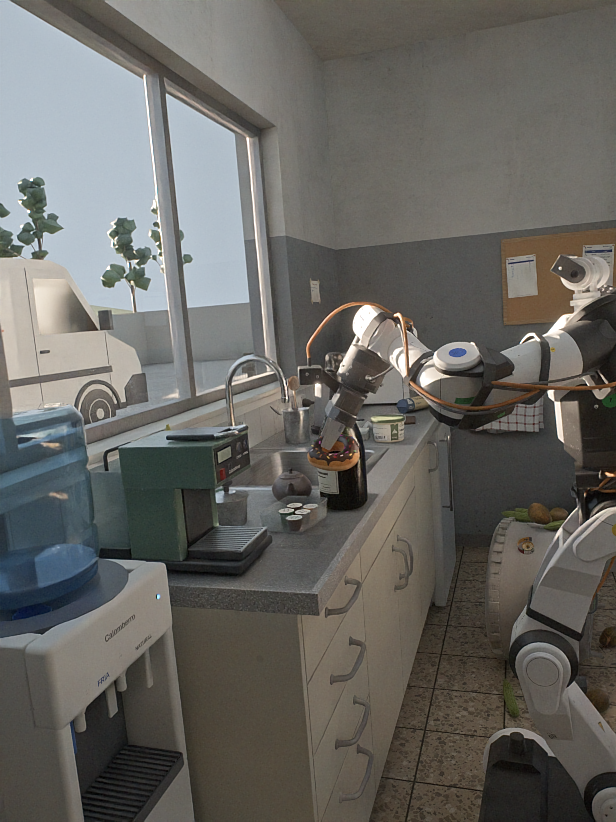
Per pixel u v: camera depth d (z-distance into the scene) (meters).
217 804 1.260
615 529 1.307
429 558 2.784
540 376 1.056
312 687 1.211
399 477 1.915
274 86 2.847
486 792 1.620
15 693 0.874
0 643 0.873
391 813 1.827
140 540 1.265
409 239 3.629
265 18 2.764
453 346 1.089
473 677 2.466
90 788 1.069
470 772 1.964
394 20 3.165
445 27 3.289
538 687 1.404
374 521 1.573
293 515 1.471
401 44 3.460
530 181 3.401
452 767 1.991
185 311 2.180
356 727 1.519
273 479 2.324
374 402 3.296
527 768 1.676
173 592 1.209
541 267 3.443
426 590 2.672
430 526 2.842
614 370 1.090
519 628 1.467
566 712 1.400
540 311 3.480
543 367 1.057
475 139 3.445
